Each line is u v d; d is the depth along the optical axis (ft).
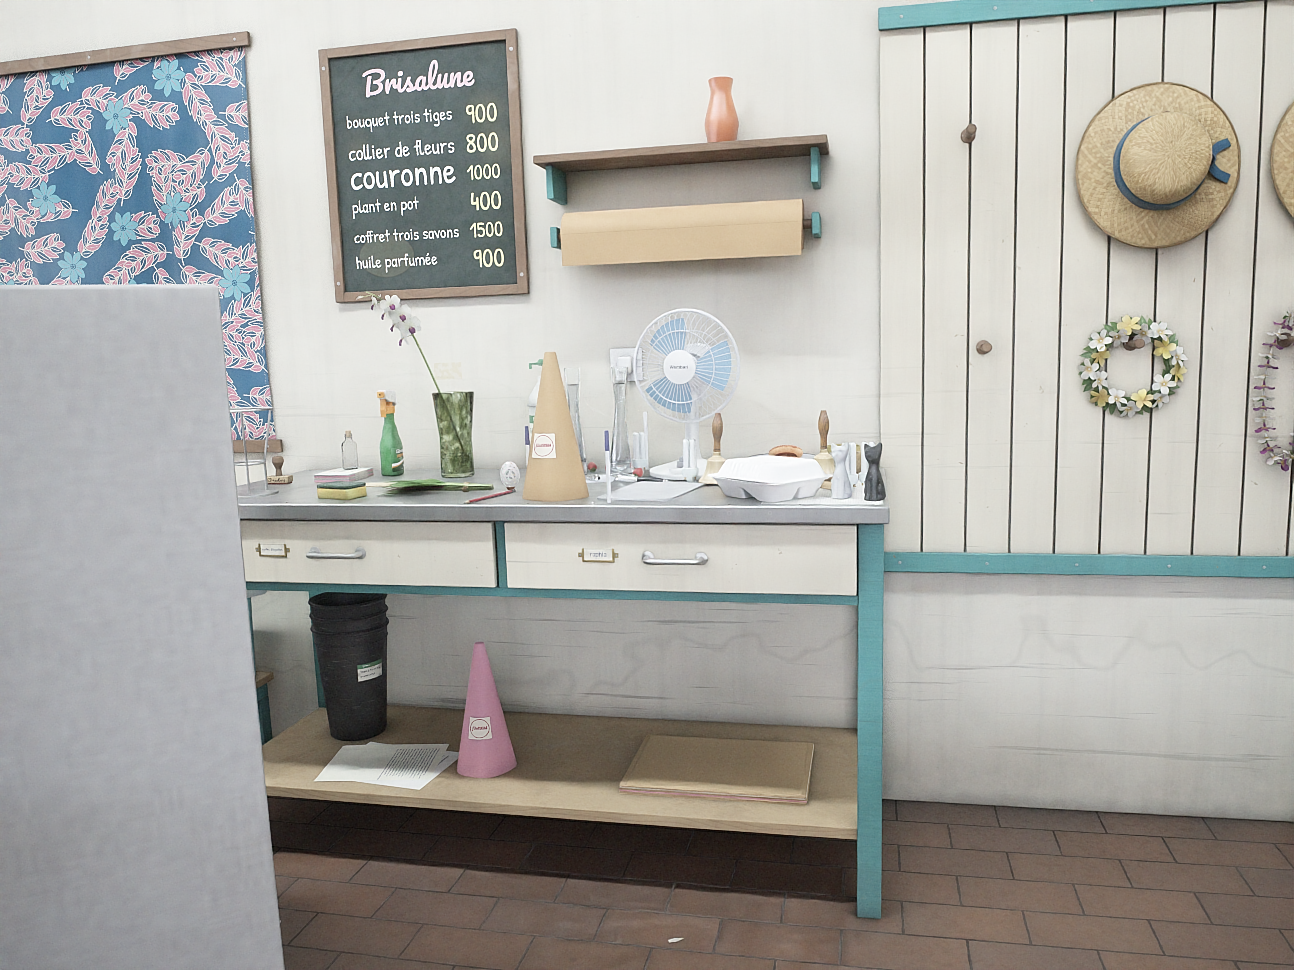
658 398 7.677
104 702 4.511
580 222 7.823
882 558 6.342
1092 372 7.482
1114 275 7.432
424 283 8.605
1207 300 7.324
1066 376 7.612
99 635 4.471
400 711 9.146
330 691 8.401
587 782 7.534
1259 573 7.489
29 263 9.388
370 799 7.446
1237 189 7.170
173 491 4.568
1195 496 7.559
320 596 8.639
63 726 4.434
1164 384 7.408
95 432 4.375
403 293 8.633
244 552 7.242
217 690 4.765
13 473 4.229
